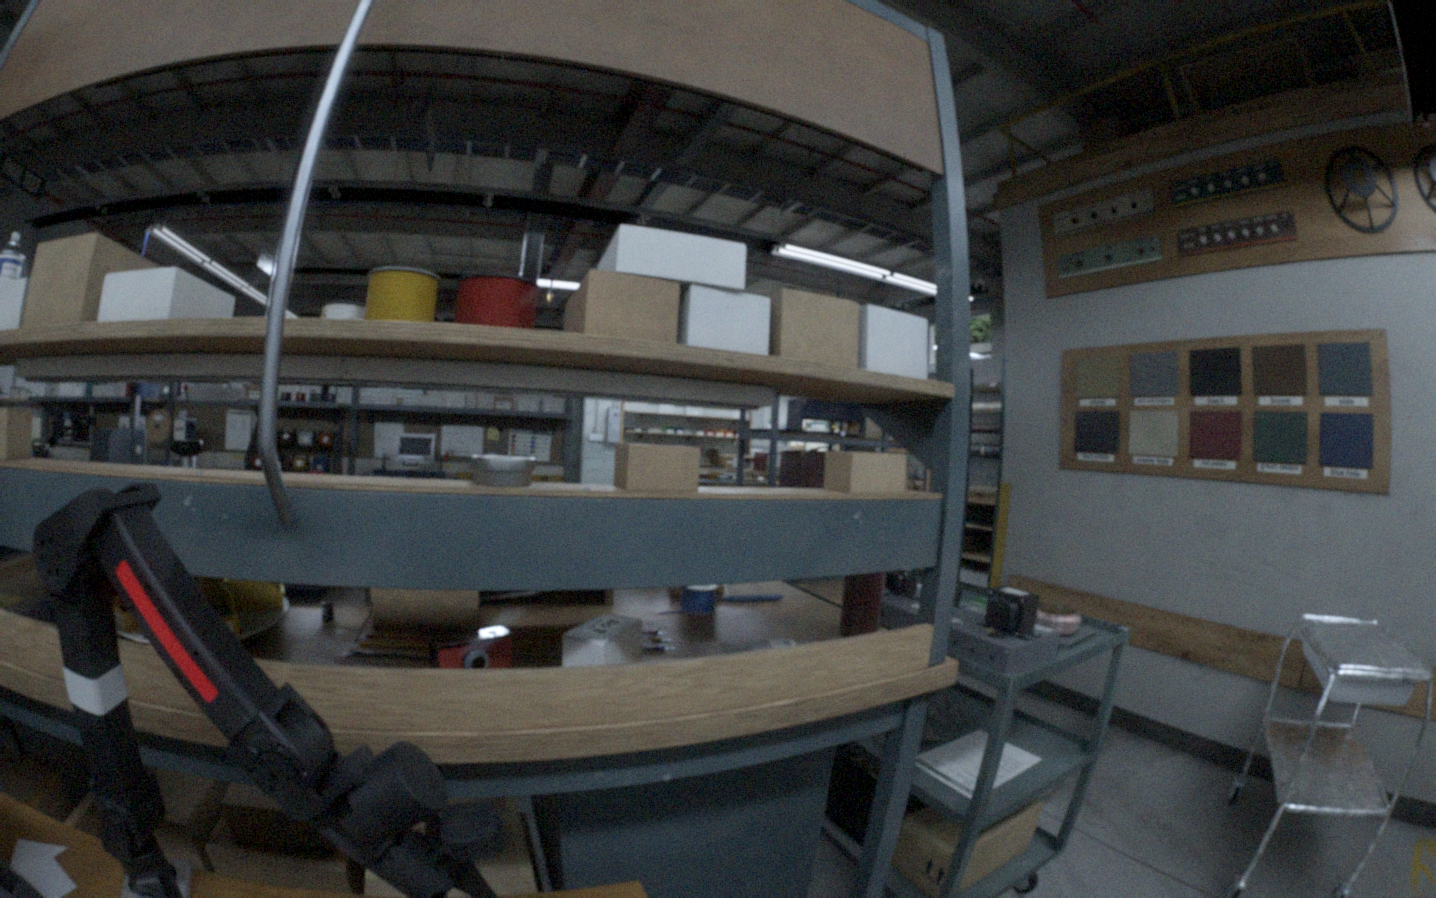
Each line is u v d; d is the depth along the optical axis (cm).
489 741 52.8
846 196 481.5
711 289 65.9
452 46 47.8
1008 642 92.4
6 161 80.6
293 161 377.0
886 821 80.6
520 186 515.3
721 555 64.1
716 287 66.6
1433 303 61.3
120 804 21.6
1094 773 162.7
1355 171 83.0
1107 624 109.6
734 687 64.6
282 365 53.3
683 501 62.0
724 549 64.2
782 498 66.9
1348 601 101.3
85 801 54.1
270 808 74.9
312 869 72.5
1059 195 237.2
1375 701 55.0
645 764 64.2
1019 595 96.2
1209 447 168.7
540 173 398.4
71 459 212.6
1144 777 150.4
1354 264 95.9
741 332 67.9
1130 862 106.7
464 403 321.5
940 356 78.9
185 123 247.1
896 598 125.9
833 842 123.1
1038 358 259.6
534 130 369.6
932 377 438.8
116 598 45.9
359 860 29.7
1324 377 116.0
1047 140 341.2
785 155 443.4
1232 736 139.0
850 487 72.1
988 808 91.4
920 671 76.5
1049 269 247.7
